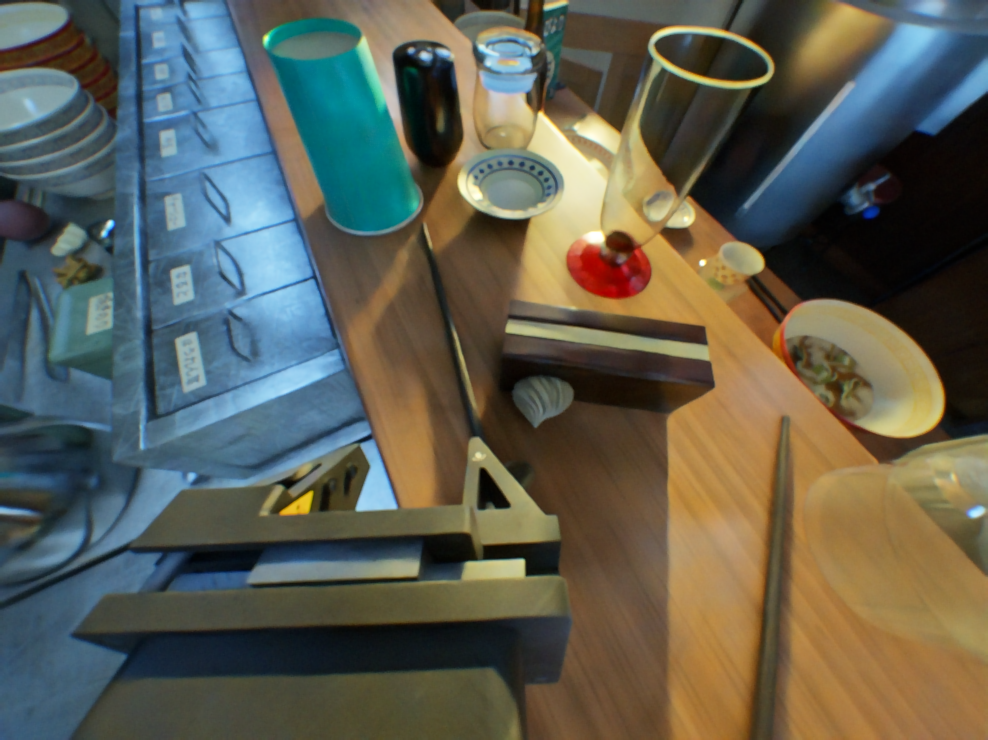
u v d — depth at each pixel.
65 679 0.322
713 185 1.030
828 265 1.738
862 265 1.630
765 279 0.578
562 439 0.203
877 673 0.158
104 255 0.564
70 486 0.344
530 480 0.165
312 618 0.062
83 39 0.598
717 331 0.245
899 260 1.504
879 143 0.810
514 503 0.105
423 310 0.242
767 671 0.152
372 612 0.062
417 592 0.064
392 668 0.057
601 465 0.197
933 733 0.148
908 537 0.186
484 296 0.251
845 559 0.180
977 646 0.164
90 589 0.355
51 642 0.334
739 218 1.051
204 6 0.673
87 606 0.349
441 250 0.270
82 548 0.363
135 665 0.060
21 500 0.315
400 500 0.184
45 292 0.525
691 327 0.182
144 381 0.298
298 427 0.361
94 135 0.541
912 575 0.178
